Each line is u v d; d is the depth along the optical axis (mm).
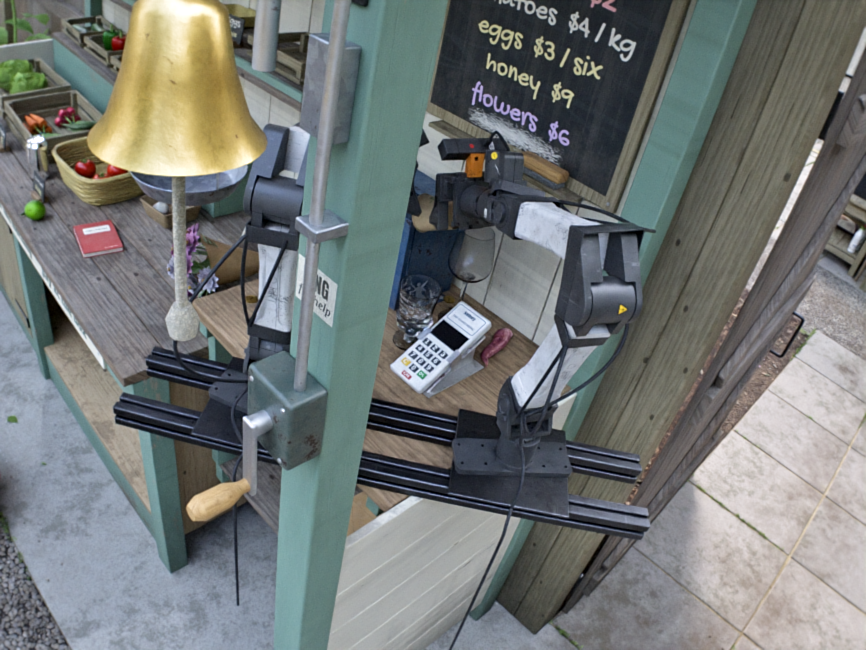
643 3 1033
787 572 2247
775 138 1016
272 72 1489
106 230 1709
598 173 1206
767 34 966
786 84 973
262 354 1022
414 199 1216
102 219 1770
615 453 1178
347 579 1039
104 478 2029
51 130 2093
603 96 1146
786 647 1983
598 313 825
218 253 1526
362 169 544
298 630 1000
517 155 1057
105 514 1926
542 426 1071
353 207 562
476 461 1079
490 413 1260
